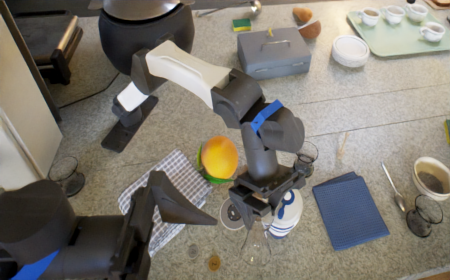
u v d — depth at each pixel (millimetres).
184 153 872
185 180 752
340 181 824
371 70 1203
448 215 780
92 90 1039
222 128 948
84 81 1069
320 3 1599
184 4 1072
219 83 551
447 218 774
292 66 1127
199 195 727
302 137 518
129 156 855
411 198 808
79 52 1188
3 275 328
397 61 1256
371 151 913
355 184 820
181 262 667
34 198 318
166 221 426
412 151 921
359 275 668
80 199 759
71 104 985
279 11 1513
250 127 539
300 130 518
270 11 1508
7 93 664
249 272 660
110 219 365
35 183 330
